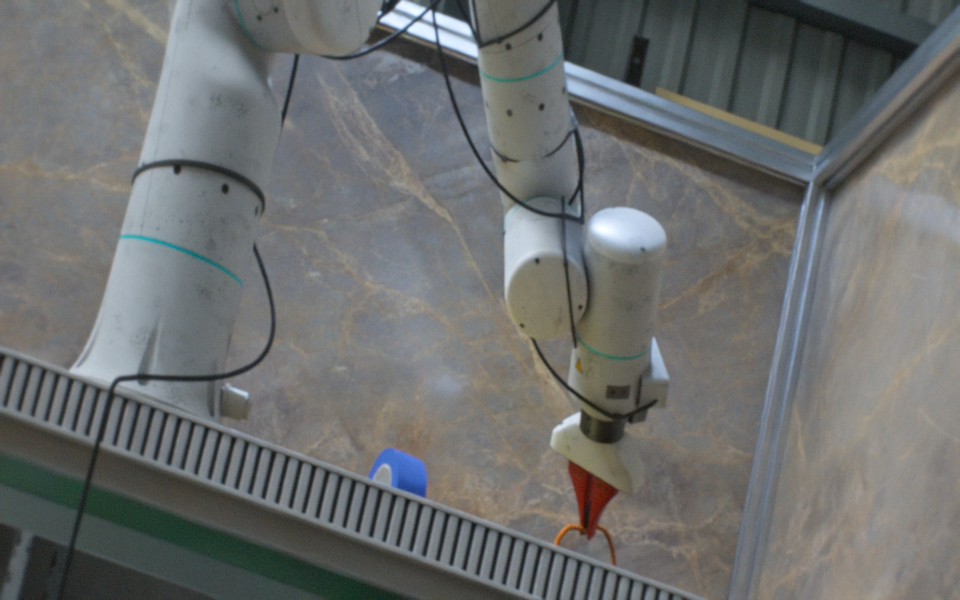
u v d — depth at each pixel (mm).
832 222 2983
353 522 1588
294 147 2978
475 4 2032
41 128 2935
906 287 2479
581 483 2301
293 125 2983
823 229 3019
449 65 3029
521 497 2935
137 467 1614
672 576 2944
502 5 2095
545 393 2965
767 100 4349
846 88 4386
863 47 4405
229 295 1698
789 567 2755
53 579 3881
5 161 2921
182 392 1647
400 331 2953
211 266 1678
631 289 2132
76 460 1608
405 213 2983
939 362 2263
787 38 4376
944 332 2270
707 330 3011
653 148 3048
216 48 1714
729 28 4369
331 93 2999
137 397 1582
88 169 2934
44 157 2929
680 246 3028
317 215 2966
